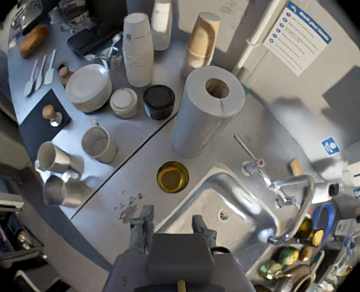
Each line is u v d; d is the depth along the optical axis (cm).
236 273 7.5
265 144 56.2
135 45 39.0
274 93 54.2
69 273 99.5
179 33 64.5
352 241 40.3
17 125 96.7
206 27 38.0
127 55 43.0
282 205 47.4
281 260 41.1
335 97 32.7
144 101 48.8
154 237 8.9
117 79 57.2
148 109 49.6
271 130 58.2
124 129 52.3
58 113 49.2
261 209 51.5
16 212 102.7
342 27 14.4
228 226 61.4
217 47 57.7
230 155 53.6
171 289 5.7
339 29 16.0
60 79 55.2
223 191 63.0
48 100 51.5
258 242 52.2
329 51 24.8
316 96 39.5
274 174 53.5
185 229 59.7
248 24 40.2
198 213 61.9
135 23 32.5
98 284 101.8
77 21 43.4
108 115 53.0
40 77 53.5
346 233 36.5
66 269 100.3
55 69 56.5
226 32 49.0
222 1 38.5
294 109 51.3
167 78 59.2
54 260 100.6
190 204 62.0
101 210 44.7
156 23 49.5
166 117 54.0
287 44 35.4
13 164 88.4
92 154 46.8
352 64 19.6
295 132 57.9
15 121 91.9
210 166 51.9
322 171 55.6
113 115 53.2
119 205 45.8
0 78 128.2
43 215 113.3
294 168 52.1
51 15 60.1
